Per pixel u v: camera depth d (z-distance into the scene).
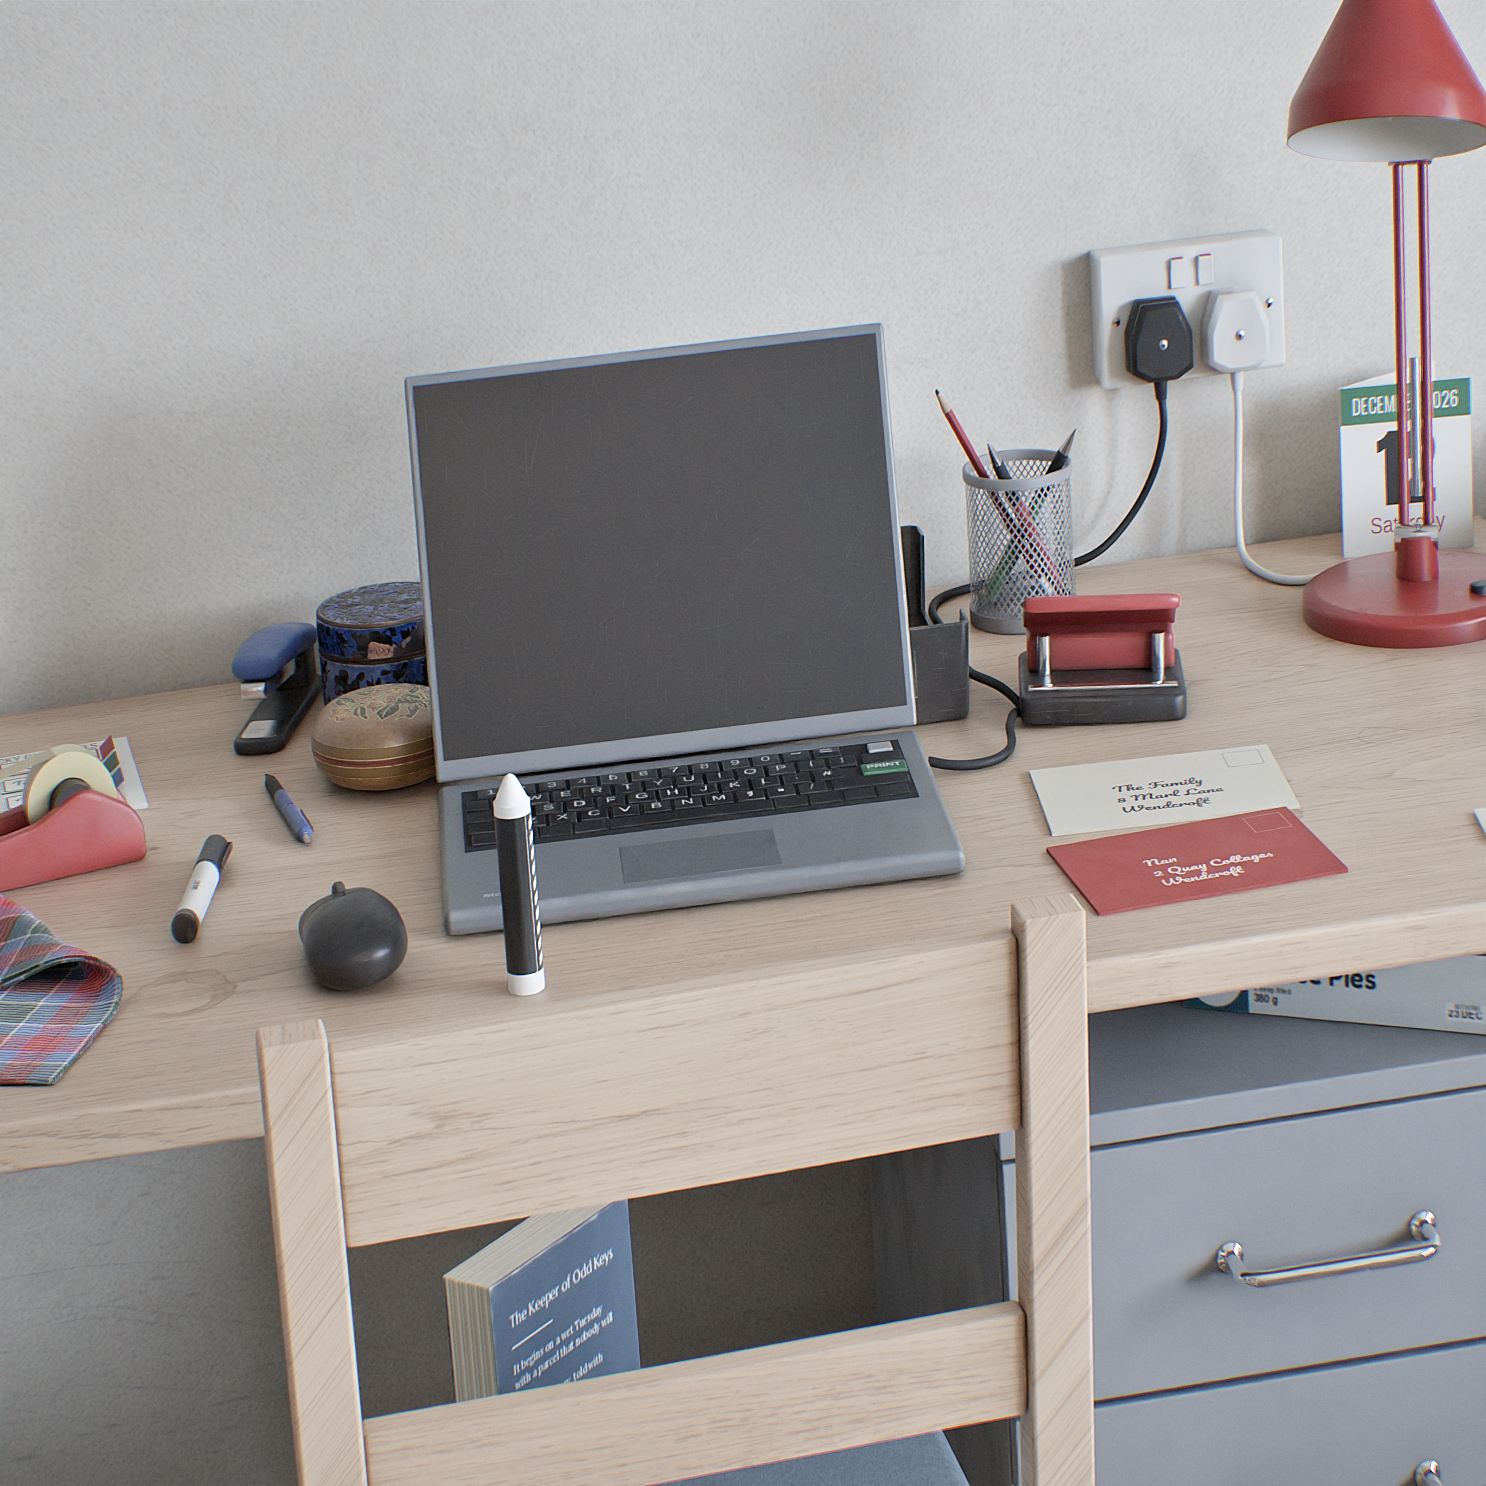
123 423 2.945
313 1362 1.977
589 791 2.630
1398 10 2.549
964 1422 2.077
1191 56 2.998
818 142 2.972
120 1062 2.330
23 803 2.635
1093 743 2.688
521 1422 2.022
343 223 2.934
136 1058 2.333
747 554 2.685
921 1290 2.848
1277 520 3.094
